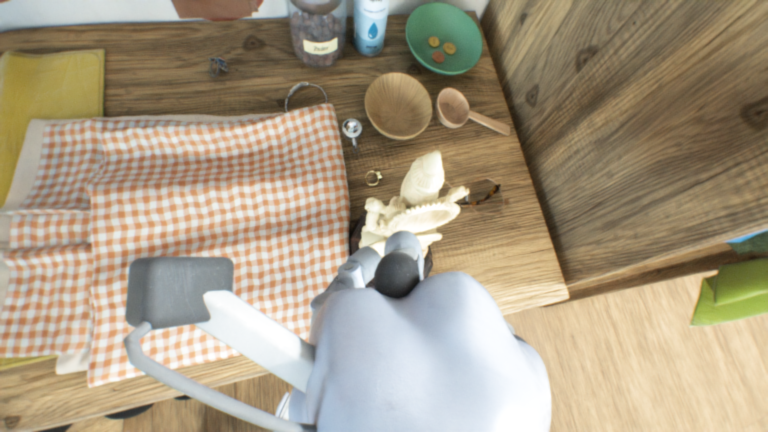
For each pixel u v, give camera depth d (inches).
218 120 16.81
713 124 11.04
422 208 9.30
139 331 3.34
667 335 51.98
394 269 4.77
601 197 15.75
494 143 20.01
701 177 11.57
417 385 3.69
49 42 17.83
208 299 3.93
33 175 15.31
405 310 4.36
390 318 4.26
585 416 46.33
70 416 12.97
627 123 14.01
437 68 20.54
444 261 17.21
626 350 50.23
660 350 51.03
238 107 18.26
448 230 17.79
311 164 16.35
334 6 16.62
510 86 21.75
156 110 17.50
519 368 4.00
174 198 14.65
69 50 17.86
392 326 4.17
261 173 15.86
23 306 13.52
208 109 17.96
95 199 14.08
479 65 21.81
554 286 17.67
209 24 19.71
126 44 18.48
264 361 4.16
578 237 17.49
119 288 13.64
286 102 18.68
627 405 47.66
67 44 17.95
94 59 17.77
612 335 50.65
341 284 8.03
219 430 39.65
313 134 16.84
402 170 18.52
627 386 48.52
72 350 13.10
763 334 54.54
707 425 48.44
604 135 15.18
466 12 23.18
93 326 13.45
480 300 4.29
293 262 15.10
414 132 18.51
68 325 13.36
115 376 12.91
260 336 4.05
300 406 4.82
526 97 20.29
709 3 10.73
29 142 15.76
